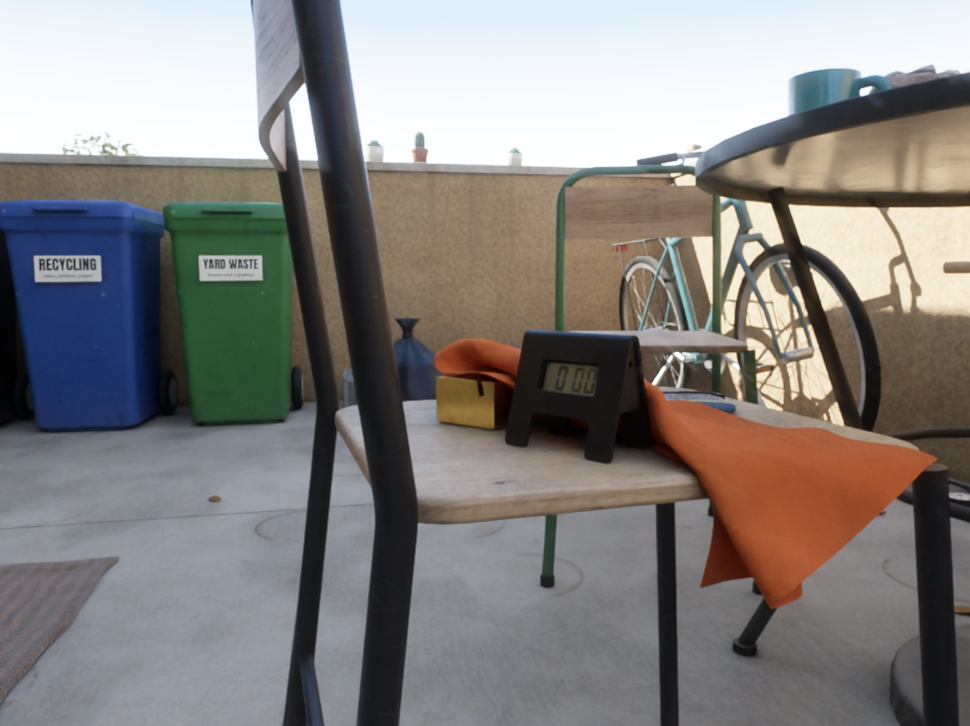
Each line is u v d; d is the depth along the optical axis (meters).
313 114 0.332
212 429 2.888
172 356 3.404
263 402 2.963
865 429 1.967
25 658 1.098
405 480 0.357
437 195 3.580
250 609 1.290
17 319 3.250
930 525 0.484
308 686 0.665
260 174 3.400
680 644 1.156
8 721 0.957
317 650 1.144
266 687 1.039
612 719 0.959
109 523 1.757
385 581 0.358
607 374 0.477
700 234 1.703
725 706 0.986
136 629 1.215
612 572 1.446
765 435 0.484
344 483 2.100
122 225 2.710
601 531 1.684
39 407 2.795
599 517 1.784
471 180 3.607
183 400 3.435
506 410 0.579
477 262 3.657
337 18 0.327
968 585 1.367
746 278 2.395
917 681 0.953
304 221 0.675
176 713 0.976
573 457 0.482
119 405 2.841
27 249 2.689
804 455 0.464
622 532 1.676
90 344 2.784
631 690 1.027
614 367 0.474
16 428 2.927
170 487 2.067
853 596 1.326
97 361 2.799
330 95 0.327
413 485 0.362
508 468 0.455
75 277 2.718
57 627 1.200
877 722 0.945
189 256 2.801
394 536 0.358
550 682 1.049
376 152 3.525
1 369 2.922
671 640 0.856
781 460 0.453
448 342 3.669
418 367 2.565
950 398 2.107
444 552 1.559
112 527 1.728
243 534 1.677
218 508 1.872
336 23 0.326
